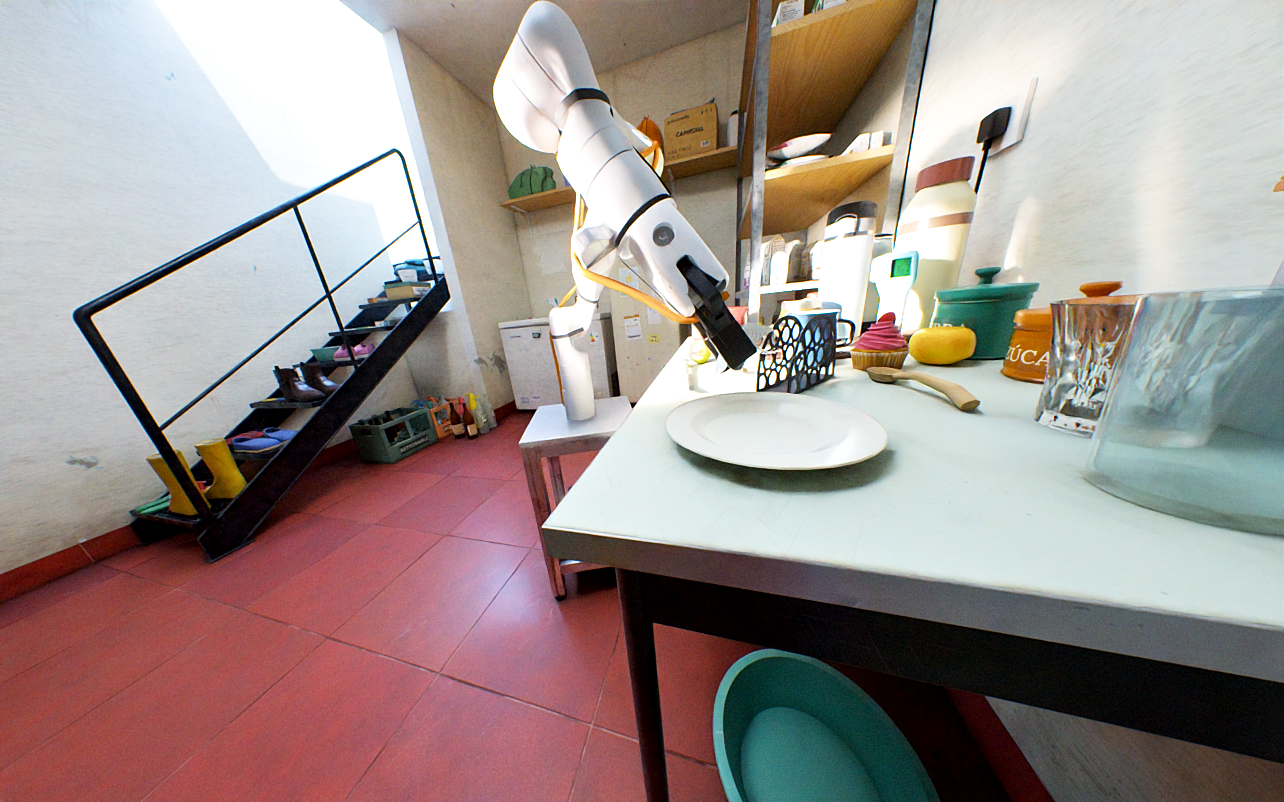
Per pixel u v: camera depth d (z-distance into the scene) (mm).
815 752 613
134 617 1113
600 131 284
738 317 846
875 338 421
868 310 710
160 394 1603
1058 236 460
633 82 2453
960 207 495
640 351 2512
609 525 180
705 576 164
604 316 2541
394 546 1328
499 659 844
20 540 1292
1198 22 330
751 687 673
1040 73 488
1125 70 387
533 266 3186
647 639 243
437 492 1722
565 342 855
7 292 1267
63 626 1110
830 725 642
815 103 1128
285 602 1104
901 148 812
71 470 1389
